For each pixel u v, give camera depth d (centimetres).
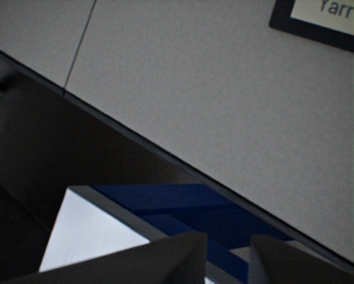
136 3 31.7
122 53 32.1
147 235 37.0
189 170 30.1
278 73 27.9
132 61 31.8
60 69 34.1
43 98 161.6
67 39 33.9
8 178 167.1
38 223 118.8
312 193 27.0
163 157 30.8
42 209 161.0
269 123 28.0
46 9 34.7
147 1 31.4
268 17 28.2
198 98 29.9
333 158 26.6
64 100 158.2
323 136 26.8
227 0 29.2
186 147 30.1
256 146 28.3
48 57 34.6
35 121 162.8
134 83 31.7
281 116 27.8
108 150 151.1
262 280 5.7
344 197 26.3
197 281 6.5
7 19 36.1
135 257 5.6
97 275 5.0
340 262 26.4
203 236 6.6
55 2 34.4
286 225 27.6
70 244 39.7
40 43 34.9
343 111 26.4
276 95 27.9
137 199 41.8
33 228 116.3
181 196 45.2
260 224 51.1
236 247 49.8
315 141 27.0
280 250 6.1
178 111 30.4
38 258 109.6
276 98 27.9
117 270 5.2
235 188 28.8
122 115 32.0
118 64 32.2
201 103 29.8
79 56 33.5
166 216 41.3
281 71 27.8
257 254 6.1
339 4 26.1
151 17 31.3
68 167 157.1
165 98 30.8
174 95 30.5
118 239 37.9
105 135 151.6
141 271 5.2
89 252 38.9
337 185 26.5
